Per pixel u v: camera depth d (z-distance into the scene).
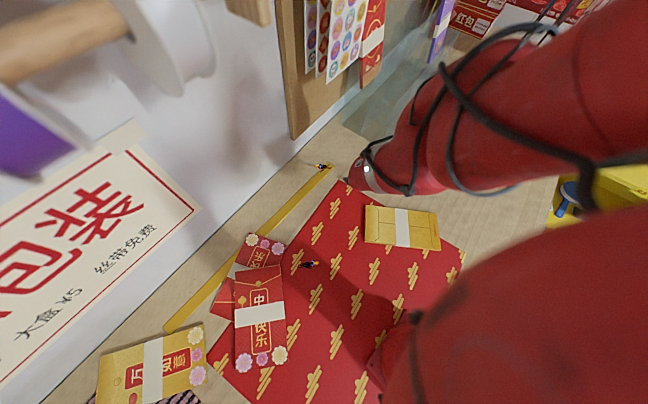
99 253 0.297
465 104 0.151
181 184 0.350
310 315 0.433
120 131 0.237
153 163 0.288
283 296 0.447
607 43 0.088
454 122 0.169
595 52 0.091
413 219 0.525
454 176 0.181
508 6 0.905
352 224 0.522
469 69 0.176
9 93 0.076
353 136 0.645
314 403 0.375
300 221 0.521
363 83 0.528
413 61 0.821
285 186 0.561
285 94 0.430
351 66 0.562
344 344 0.414
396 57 0.828
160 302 0.433
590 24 0.097
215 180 0.410
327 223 0.521
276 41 0.345
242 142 0.412
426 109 0.248
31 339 0.287
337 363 0.401
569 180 1.153
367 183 0.335
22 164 0.093
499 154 0.143
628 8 0.085
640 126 0.087
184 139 0.310
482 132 0.147
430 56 0.677
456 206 0.556
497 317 0.053
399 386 0.108
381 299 0.452
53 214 0.231
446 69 0.205
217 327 0.419
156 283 0.437
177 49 0.113
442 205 0.556
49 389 0.365
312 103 0.508
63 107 0.196
